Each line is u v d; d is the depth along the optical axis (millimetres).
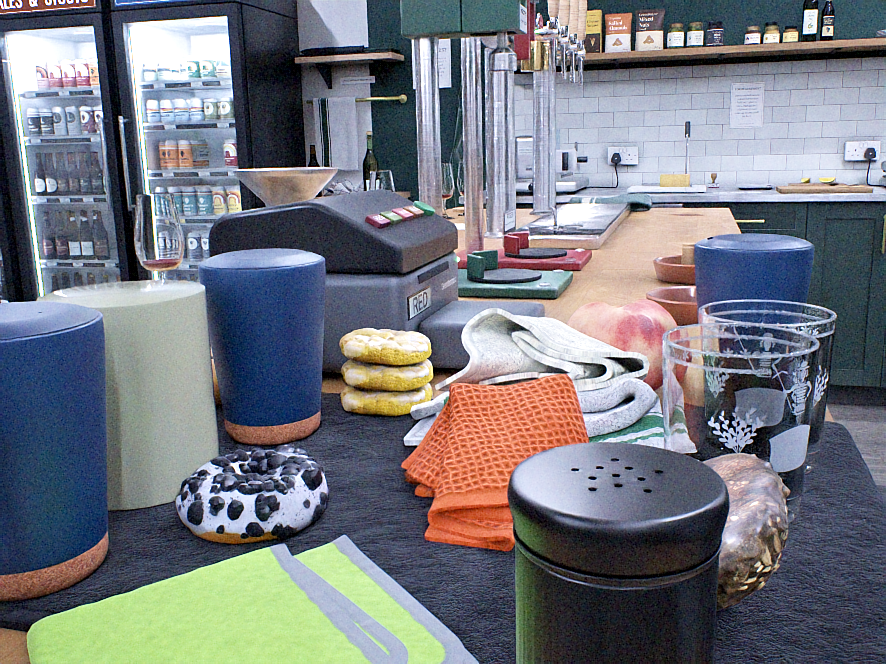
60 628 369
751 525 333
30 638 367
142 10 4081
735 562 324
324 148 4632
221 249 781
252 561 422
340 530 467
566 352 597
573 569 214
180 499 462
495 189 1888
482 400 525
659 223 2152
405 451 585
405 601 389
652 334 671
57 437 388
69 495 399
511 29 1142
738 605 383
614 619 213
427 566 425
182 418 507
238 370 584
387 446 596
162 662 347
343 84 4624
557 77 4302
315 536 461
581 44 2310
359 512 490
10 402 372
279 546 433
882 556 422
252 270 562
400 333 682
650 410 621
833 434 596
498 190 1887
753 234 682
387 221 770
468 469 479
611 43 4040
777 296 631
